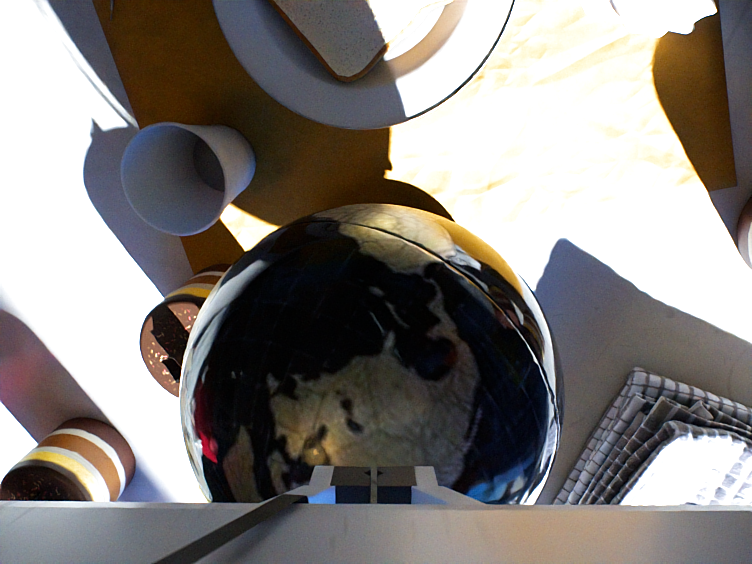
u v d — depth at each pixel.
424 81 0.405
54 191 0.493
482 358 0.250
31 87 0.465
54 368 0.554
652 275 0.443
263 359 0.250
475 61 0.395
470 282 0.266
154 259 0.500
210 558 0.091
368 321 0.245
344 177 0.452
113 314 0.524
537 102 0.414
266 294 0.264
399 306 0.249
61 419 0.573
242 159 0.421
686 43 0.389
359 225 0.281
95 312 0.526
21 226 0.508
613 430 0.460
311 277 0.260
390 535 0.098
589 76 0.404
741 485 0.423
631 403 0.449
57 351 0.547
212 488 0.274
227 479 0.261
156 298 0.512
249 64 0.417
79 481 0.505
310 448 0.239
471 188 0.441
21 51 0.457
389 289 0.252
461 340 0.249
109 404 0.558
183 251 0.494
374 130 0.437
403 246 0.269
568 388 0.484
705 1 0.361
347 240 0.272
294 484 0.243
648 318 0.454
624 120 0.410
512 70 0.410
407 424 0.237
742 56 0.387
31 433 0.585
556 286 0.457
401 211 0.299
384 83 0.411
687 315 0.449
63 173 0.486
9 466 0.604
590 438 0.492
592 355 0.471
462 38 0.393
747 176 0.410
